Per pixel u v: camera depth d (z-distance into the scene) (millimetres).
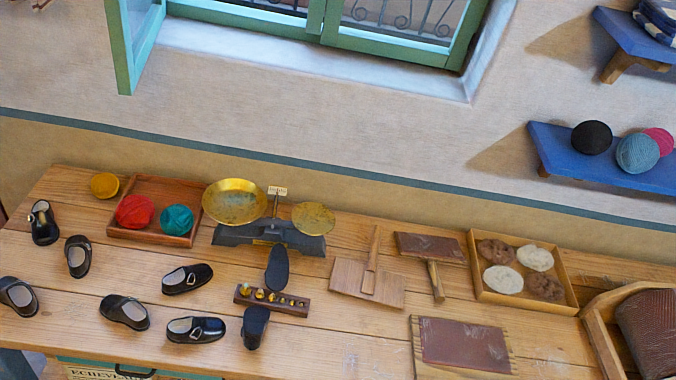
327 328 1185
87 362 1165
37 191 1333
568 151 1154
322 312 1216
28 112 1319
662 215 1462
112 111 1301
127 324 1085
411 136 1304
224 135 1338
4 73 1233
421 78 1271
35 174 1491
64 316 1080
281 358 1104
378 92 1211
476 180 1404
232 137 1341
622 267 1552
